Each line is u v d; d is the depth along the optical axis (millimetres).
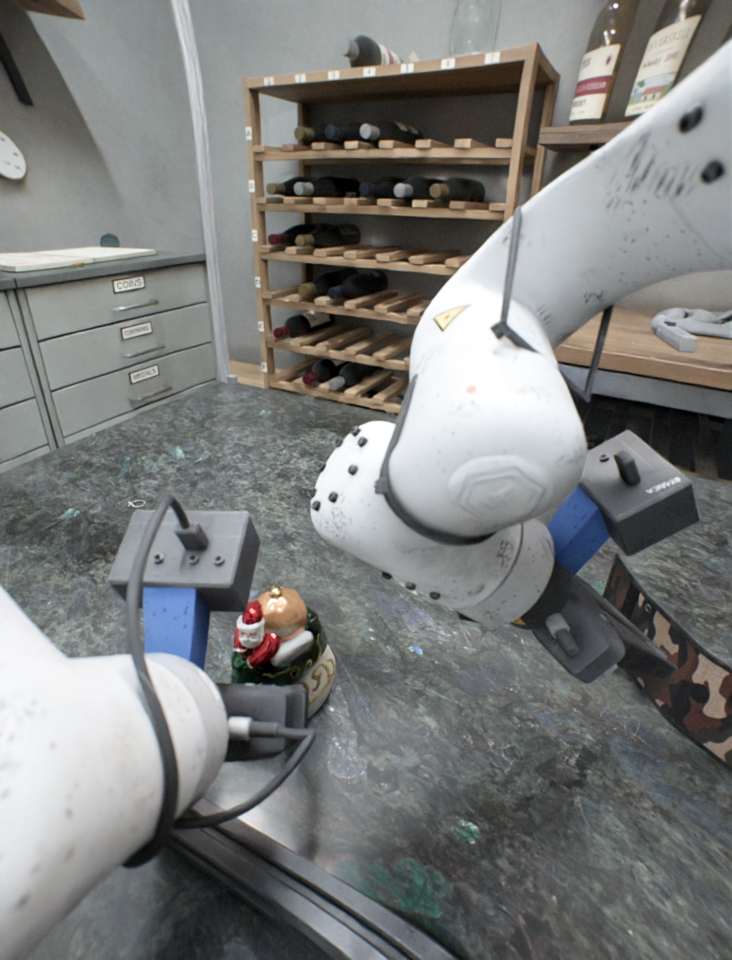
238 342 2147
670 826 374
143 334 1353
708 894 345
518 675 495
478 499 213
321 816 375
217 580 257
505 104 1361
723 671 394
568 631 311
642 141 190
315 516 279
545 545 303
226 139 1778
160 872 340
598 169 213
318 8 1480
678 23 1099
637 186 206
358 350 1580
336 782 399
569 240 245
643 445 309
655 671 390
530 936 317
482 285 268
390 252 1458
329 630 540
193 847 327
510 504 212
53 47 1442
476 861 350
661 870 351
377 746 427
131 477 818
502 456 198
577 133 1156
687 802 389
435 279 1659
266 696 283
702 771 410
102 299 1223
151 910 324
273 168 1746
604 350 992
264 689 288
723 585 616
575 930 322
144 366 1385
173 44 1708
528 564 292
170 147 1770
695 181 185
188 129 1815
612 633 312
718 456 1352
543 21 1270
